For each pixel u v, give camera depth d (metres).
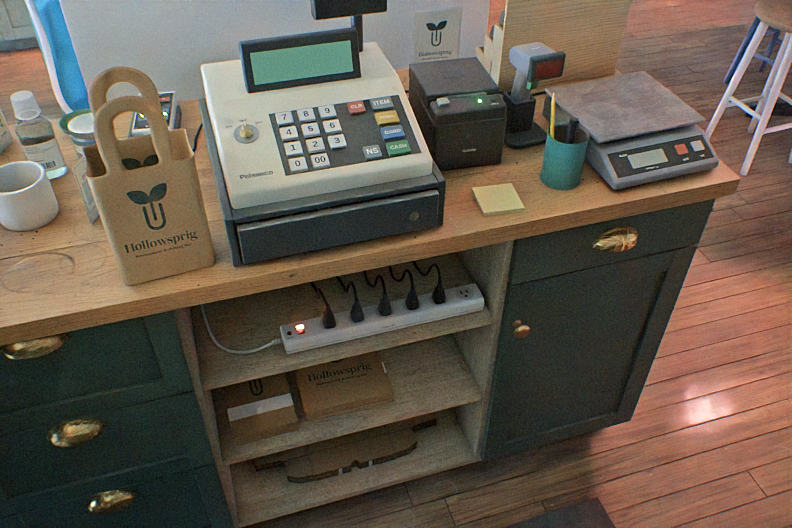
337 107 1.208
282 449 1.577
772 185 2.909
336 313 1.454
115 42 1.543
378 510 1.846
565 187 1.322
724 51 3.797
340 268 1.195
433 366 1.735
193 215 1.087
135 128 1.401
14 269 1.156
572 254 1.398
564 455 1.970
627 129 1.344
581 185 1.337
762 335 2.303
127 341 1.207
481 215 1.269
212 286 1.136
